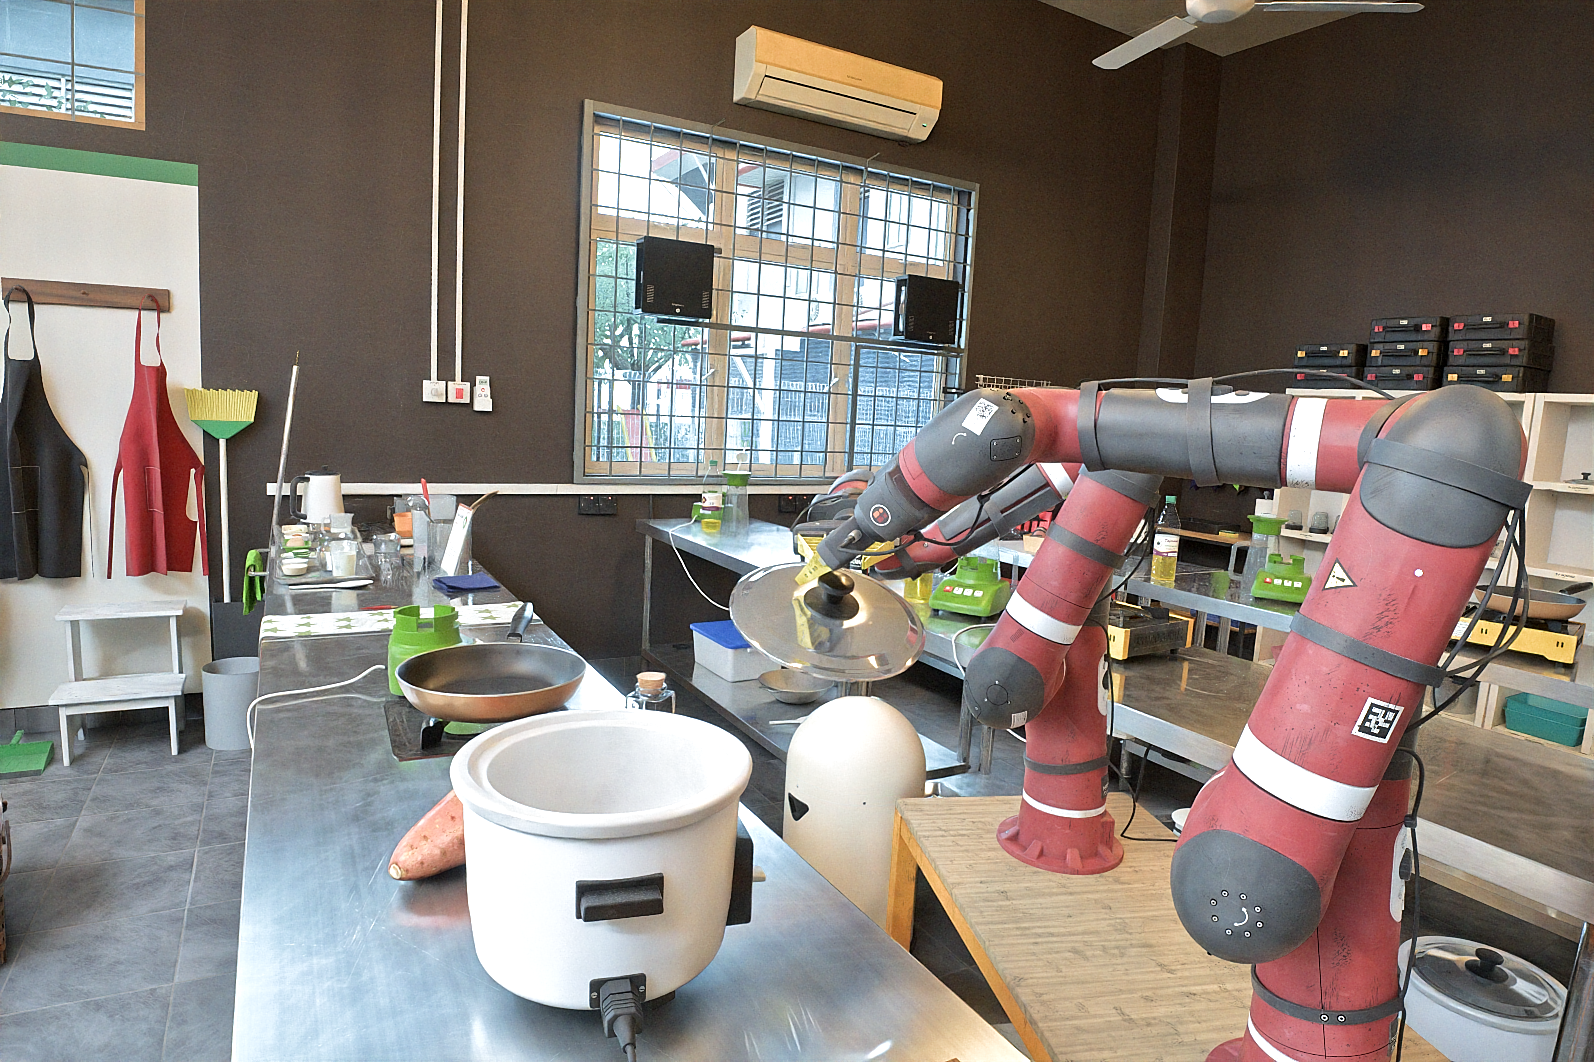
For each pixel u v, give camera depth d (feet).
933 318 15.799
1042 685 4.238
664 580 14.663
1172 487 19.637
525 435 13.233
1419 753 5.135
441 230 12.253
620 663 14.477
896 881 5.465
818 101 14.203
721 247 14.590
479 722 3.849
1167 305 18.728
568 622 13.974
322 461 11.956
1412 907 8.412
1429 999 4.954
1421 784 2.672
